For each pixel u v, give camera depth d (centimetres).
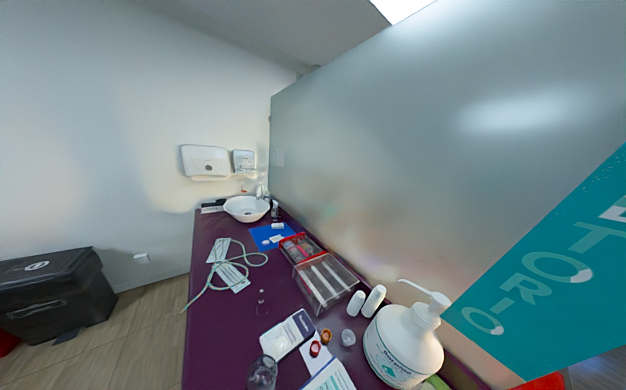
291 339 45.3
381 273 57.2
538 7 25.3
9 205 78.3
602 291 24.1
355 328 52.1
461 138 34.9
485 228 33.7
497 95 29.9
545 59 25.4
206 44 88.7
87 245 101.7
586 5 22.3
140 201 105.8
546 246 27.7
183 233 131.4
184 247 137.6
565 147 25.0
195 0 72.0
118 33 72.4
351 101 58.0
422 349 34.2
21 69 64.4
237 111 111.6
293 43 94.4
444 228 39.7
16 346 89.0
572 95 24.0
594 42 22.2
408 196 45.8
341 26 77.9
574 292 26.0
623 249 22.4
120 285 123.3
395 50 43.5
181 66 87.5
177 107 94.3
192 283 61.9
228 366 40.2
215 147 109.5
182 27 81.4
